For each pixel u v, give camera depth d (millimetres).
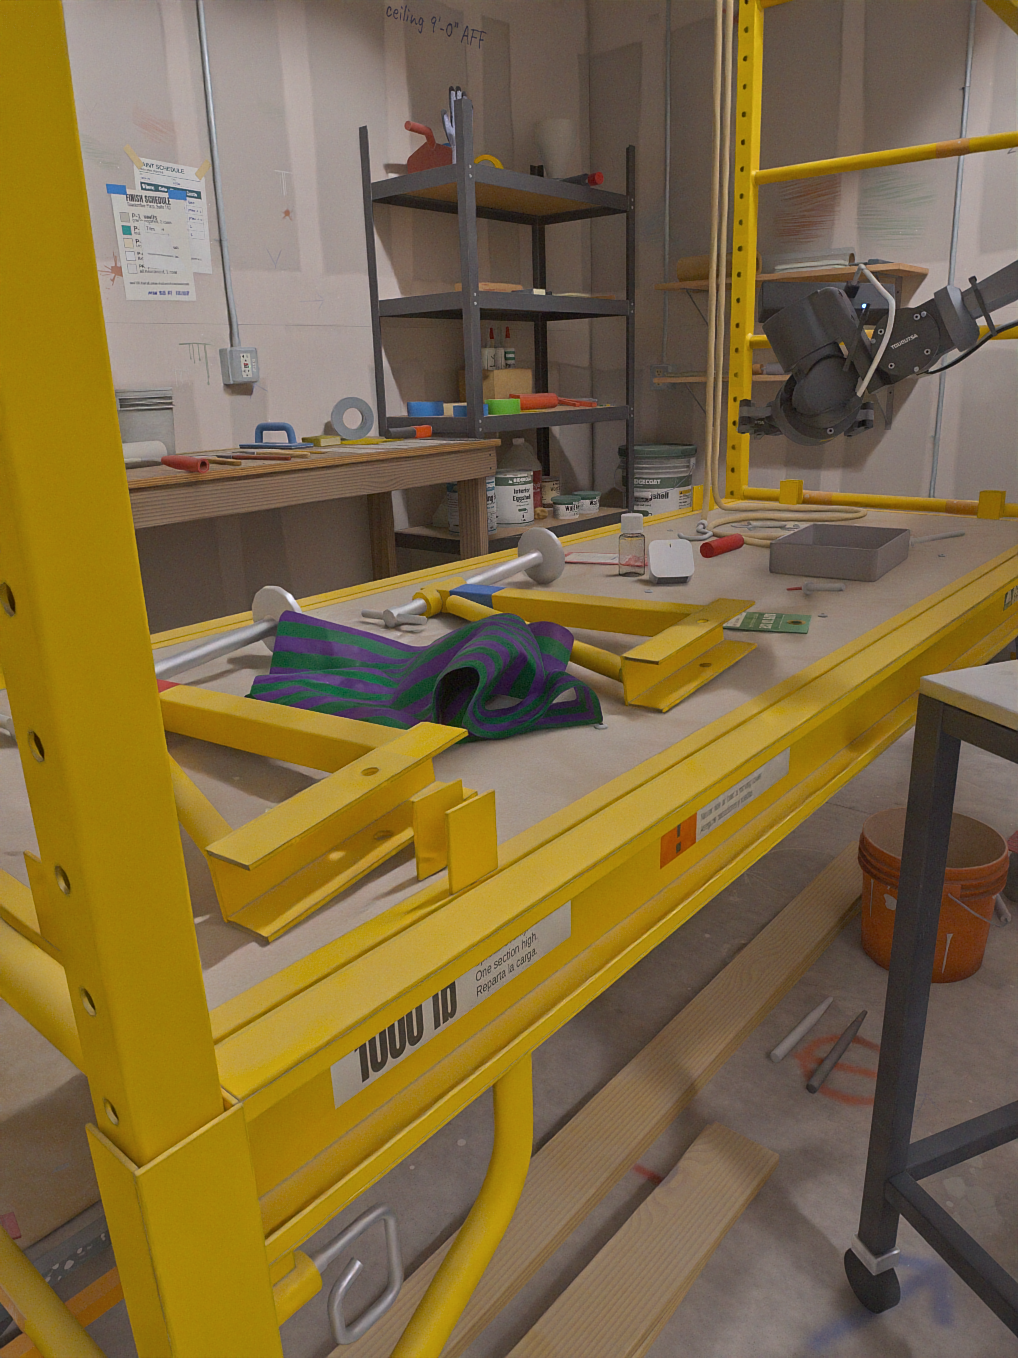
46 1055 1550
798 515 1796
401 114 3142
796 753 873
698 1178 1231
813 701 827
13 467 279
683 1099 1385
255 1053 413
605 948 645
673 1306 1084
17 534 286
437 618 1159
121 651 315
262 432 2845
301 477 2366
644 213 3827
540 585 1321
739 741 744
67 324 283
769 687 871
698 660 907
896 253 3259
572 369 4072
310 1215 432
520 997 594
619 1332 1031
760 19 1846
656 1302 1064
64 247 279
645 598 1227
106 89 2409
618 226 3917
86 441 294
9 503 283
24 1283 632
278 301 2912
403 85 3127
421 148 3119
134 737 324
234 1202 388
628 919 679
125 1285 396
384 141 3110
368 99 3032
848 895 1884
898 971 953
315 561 3196
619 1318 1047
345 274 3086
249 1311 405
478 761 725
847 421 903
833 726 935
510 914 515
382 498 3210
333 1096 479
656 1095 1378
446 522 3468
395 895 541
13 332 272
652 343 3952
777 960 1685
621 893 669
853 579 1288
